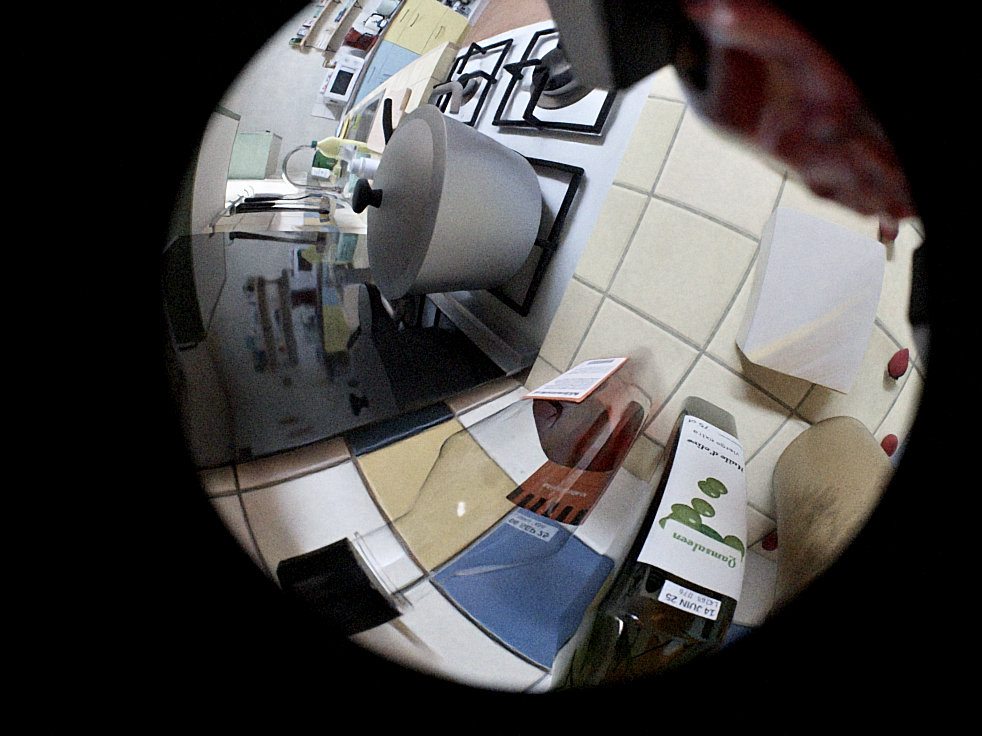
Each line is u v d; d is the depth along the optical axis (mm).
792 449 130
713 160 167
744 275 167
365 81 1350
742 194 158
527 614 86
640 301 223
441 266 211
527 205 254
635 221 218
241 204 320
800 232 107
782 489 113
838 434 94
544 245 296
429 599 77
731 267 173
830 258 96
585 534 157
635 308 227
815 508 64
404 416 203
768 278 124
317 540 74
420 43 1424
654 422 222
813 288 106
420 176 174
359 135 943
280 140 1065
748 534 151
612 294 239
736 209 164
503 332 356
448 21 1403
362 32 1106
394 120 517
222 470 55
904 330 66
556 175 310
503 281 311
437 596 81
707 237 182
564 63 250
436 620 65
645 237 214
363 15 966
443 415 224
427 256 190
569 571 123
